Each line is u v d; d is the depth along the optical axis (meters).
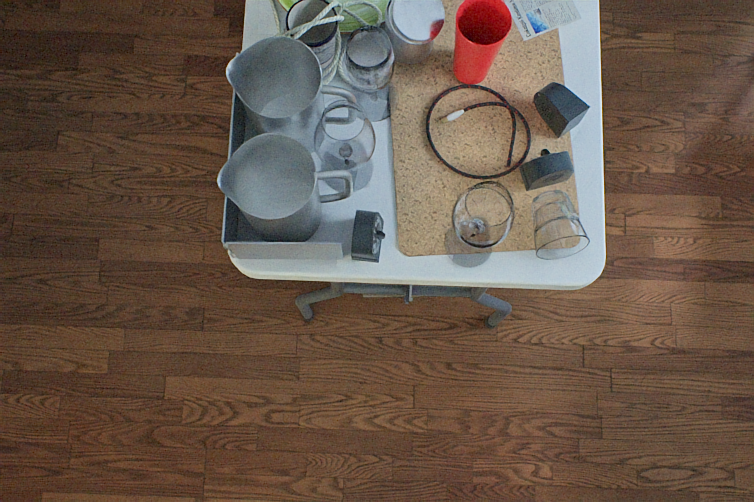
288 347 1.961
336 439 1.915
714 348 1.965
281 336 1.967
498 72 1.316
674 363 1.957
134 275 1.998
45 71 2.113
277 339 1.965
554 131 1.288
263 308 1.981
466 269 1.249
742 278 2.002
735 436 1.920
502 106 1.294
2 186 2.045
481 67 1.236
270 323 1.973
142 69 2.115
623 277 2.002
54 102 2.094
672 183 2.054
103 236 2.018
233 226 1.224
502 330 1.972
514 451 1.911
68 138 2.073
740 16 2.155
